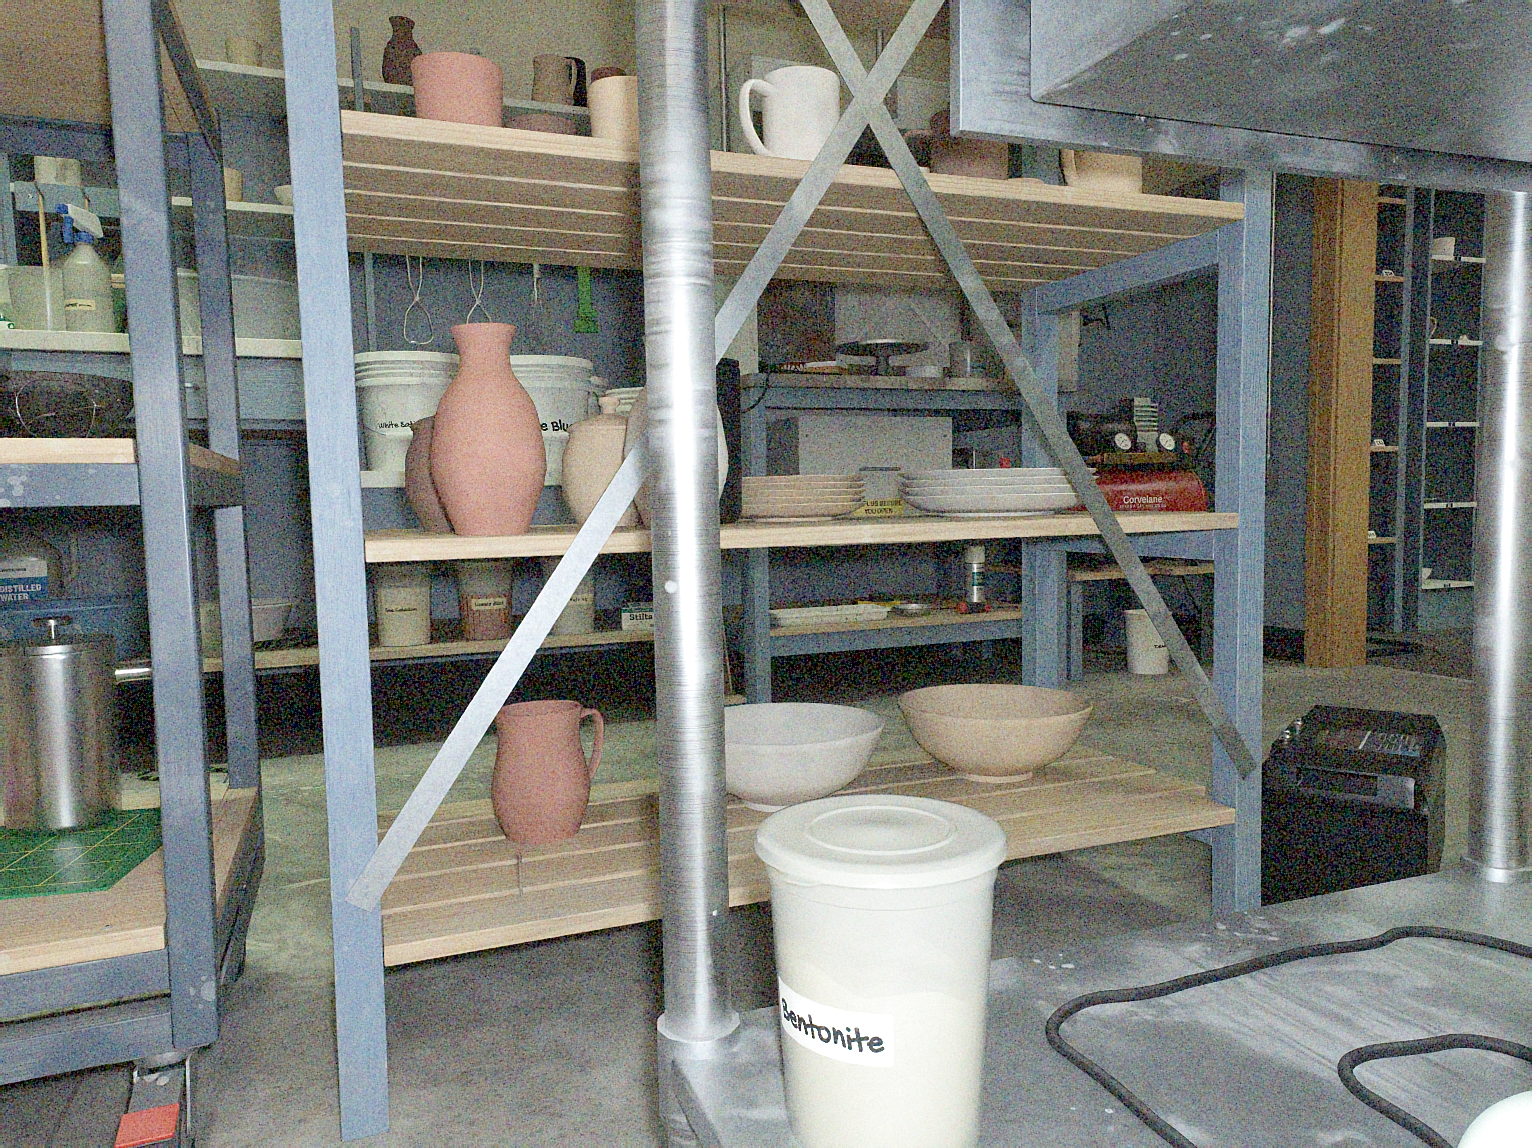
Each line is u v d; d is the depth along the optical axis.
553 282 2.942
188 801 0.794
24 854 0.961
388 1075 0.989
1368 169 0.719
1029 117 0.621
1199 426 3.516
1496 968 0.671
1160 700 2.654
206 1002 0.807
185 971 0.801
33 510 2.539
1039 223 1.178
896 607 2.768
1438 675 2.918
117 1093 0.975
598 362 3.001
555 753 1.139
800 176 0.981
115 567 2.606
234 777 1.176
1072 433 3.059
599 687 3.002
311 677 2.771
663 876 0.583
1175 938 0.719
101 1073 1.011
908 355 3.204
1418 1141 0.497
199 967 0.804
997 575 3.437
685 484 0.557
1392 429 3.755
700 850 0.572
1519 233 0.782
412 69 0.953
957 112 0.607
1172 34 0.518
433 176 0.955
